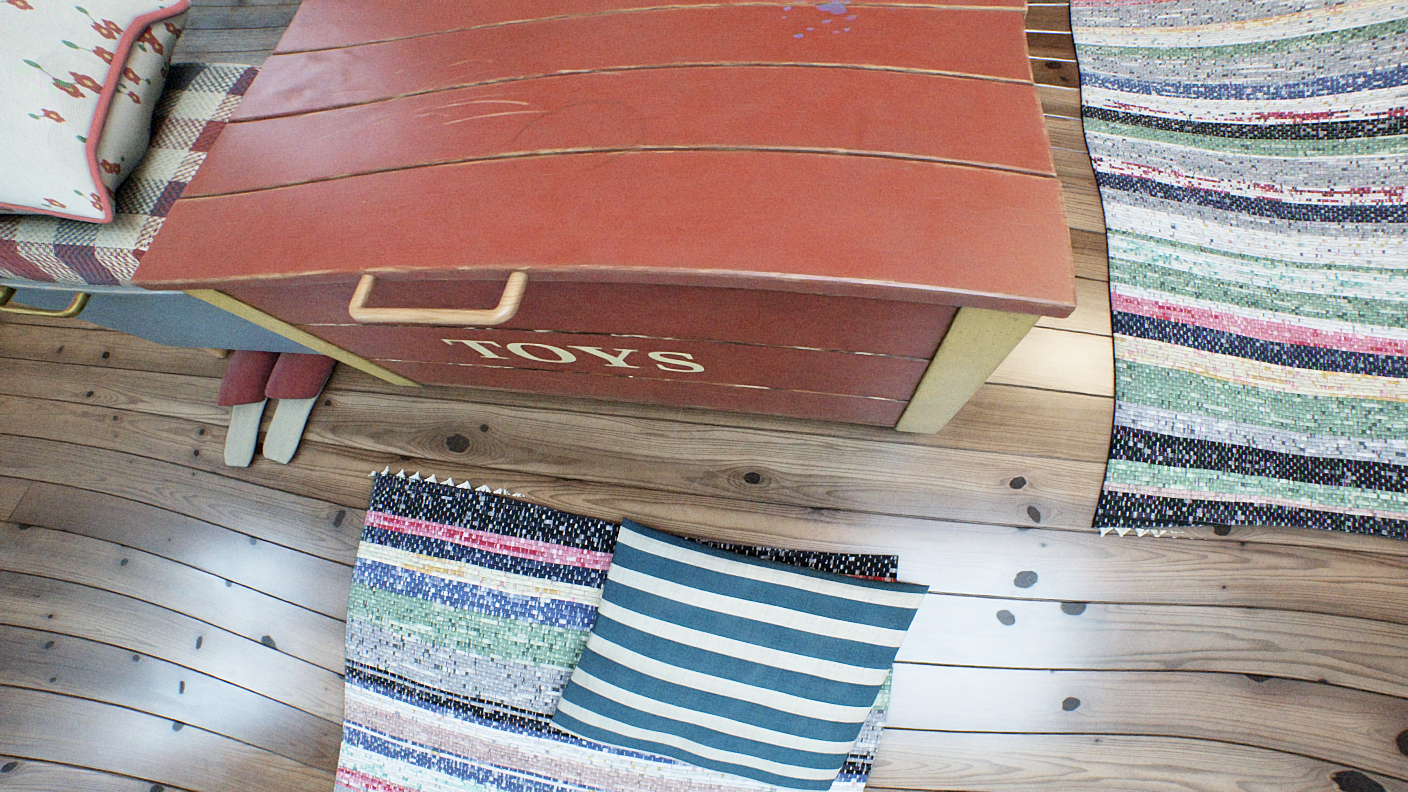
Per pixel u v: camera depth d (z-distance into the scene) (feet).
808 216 0.933
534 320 1.390
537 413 2.374
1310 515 1.809
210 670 2.280
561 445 2.324
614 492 2.248
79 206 1.214
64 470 2.762
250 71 1.498
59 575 2.560
